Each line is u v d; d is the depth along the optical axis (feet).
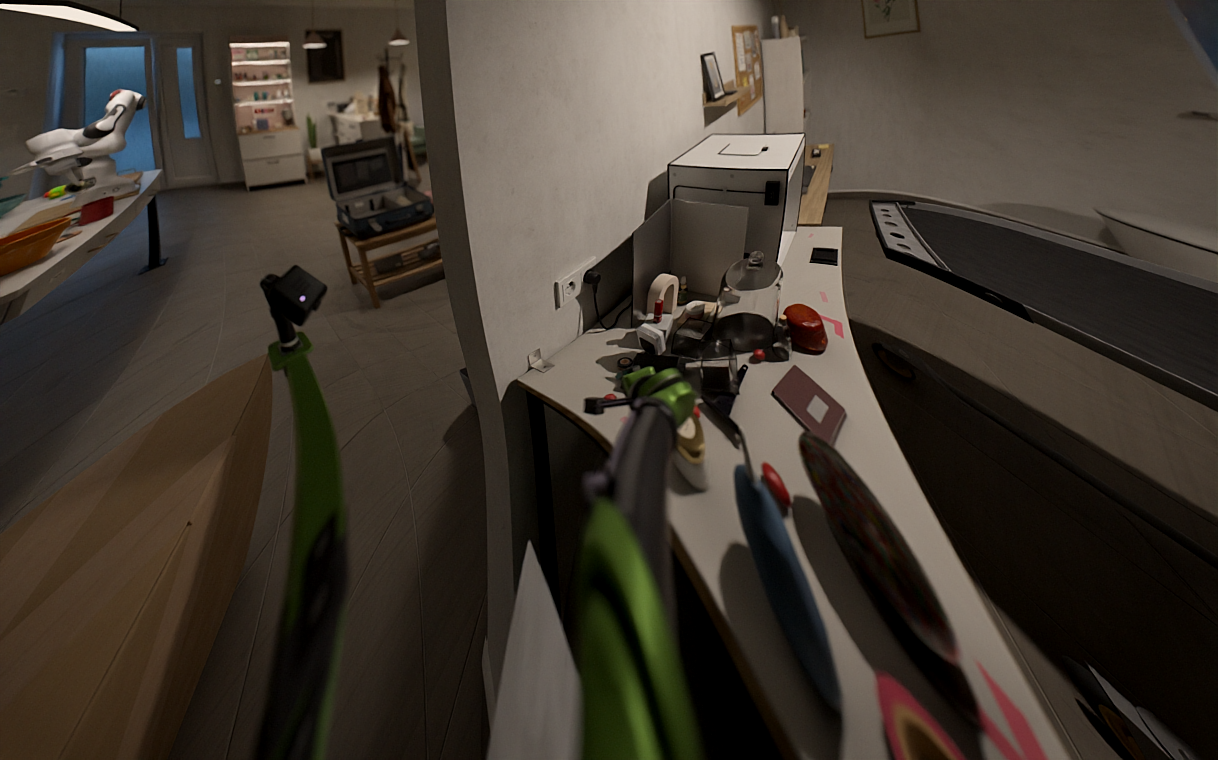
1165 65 5.101
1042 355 3.976
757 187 2.988
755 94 7.154
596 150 3.193
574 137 3.009
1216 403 2.075
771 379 1.779
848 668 1.210
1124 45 5.201
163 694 2.242
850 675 1.204
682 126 4.456
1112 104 5.257
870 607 1.280
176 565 2.041
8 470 3.969
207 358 4.386
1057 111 5.447
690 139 4.608
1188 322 2.487
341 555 0.816
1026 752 1.204
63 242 4.171
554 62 2.937
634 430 0.874
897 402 3.358
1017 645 2.577
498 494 2.152
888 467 1.517
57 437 4.063
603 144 3.271
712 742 1.719
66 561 2.138
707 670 1.795
